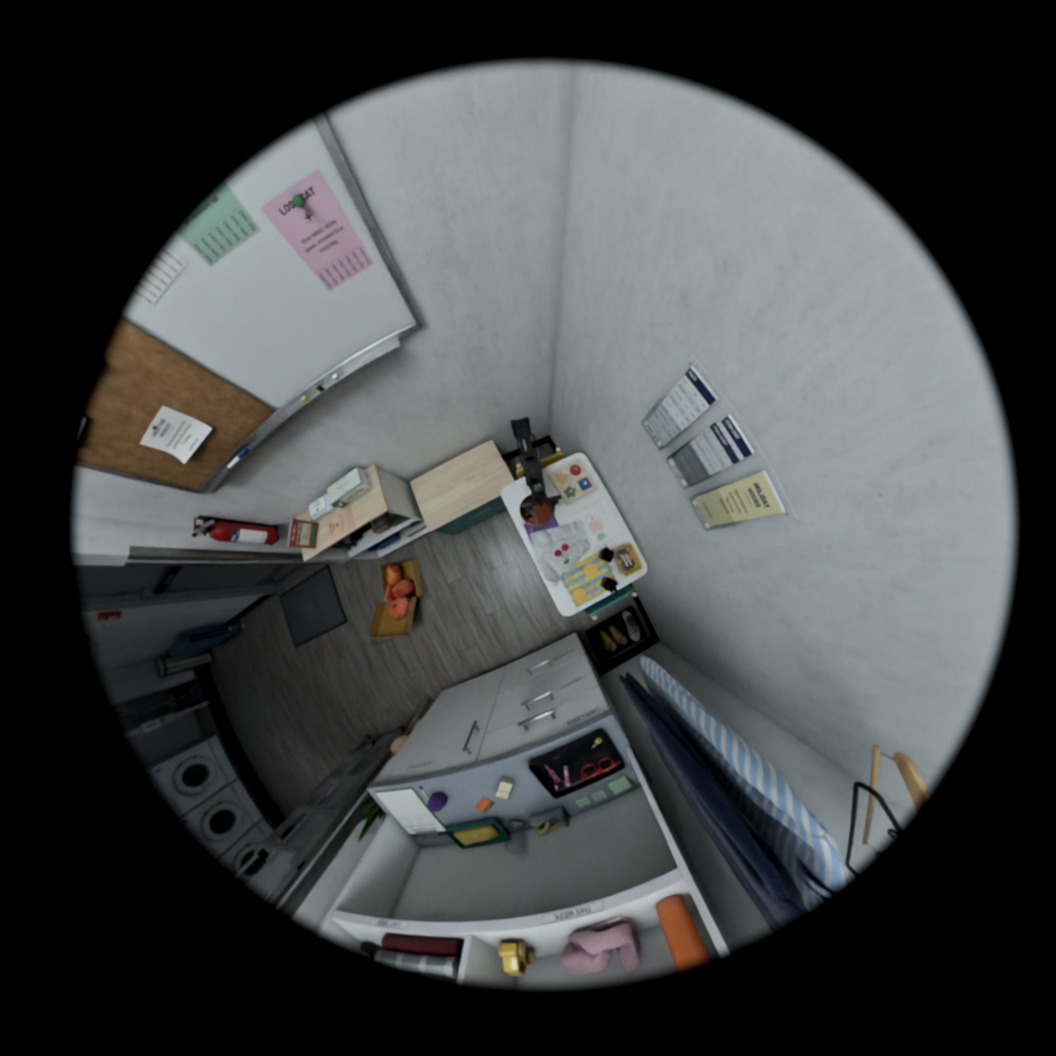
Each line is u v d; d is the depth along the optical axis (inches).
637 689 20.53
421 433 36.57
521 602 57.99
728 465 14.05
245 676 49.70
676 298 11.41
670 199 6.50
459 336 23.08
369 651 54.68
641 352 17.71
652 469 26.22
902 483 4.83
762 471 12.58
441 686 53.82
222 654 50.21
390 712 51.76
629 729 31.40
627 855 12.15
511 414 44.61
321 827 15.18
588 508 41.05
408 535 56.15
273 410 16.55
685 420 17.05
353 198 5.96
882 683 6.38
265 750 44.28
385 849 13.62
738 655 23.10
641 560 39.77
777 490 12.19
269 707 48.45
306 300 10.47
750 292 7.30
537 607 57.84
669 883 6.12
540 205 11.60
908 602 5.16
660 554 34.23
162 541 13.17
